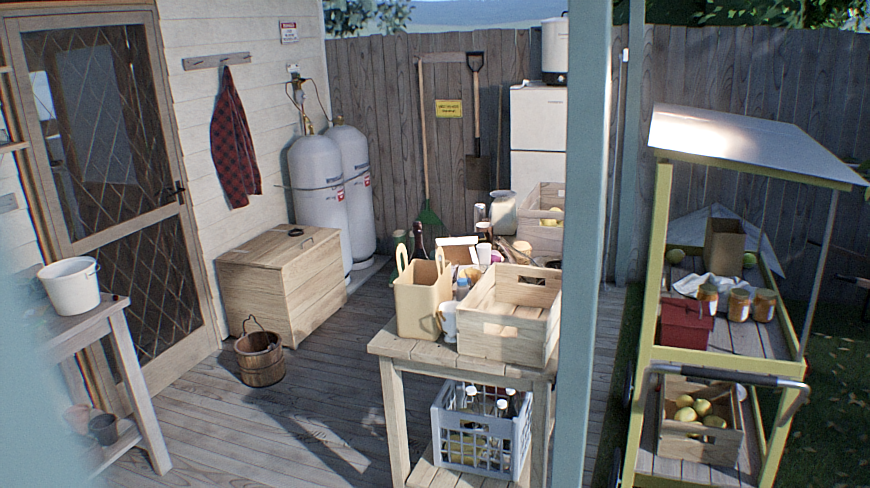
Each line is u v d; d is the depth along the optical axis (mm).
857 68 3053
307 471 2459
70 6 2328
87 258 2145
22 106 2162
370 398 2957
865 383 2747
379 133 4396
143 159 2814
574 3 1186
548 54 3324
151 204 3155
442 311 1768
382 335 1888
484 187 4188
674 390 2239
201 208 3289
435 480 2059
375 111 4337
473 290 1814
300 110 3906
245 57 3451
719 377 1483
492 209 2703
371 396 2973
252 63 3552
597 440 2554
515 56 3807
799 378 1580
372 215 4448
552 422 2334
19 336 105
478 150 4083
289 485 2379
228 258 3354
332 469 2467
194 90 3122
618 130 3735
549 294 1963
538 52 3734
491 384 1759
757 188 3534
